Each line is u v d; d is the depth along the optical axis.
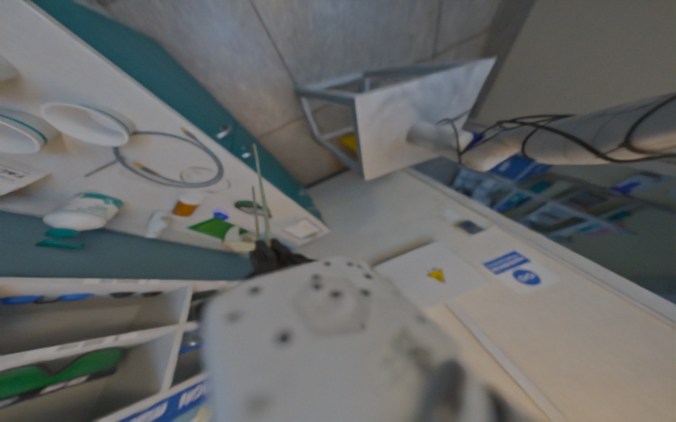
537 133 0.252
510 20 0.934
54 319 0.297
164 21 0.623
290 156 1.291
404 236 0.949
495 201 2.679
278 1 0.672
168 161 0.391
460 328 0.629
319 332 0.063
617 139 0.166
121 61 0.309
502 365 0.527
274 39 0.754
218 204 0.551
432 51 1.014
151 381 0.272
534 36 0.897
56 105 0.229
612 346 0.499
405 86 0.421
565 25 0.801
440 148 0.465
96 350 0.248
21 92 0.246
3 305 0.242
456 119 0.579
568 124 0.212
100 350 0.252
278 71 0.850
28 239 0.333
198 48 0.702
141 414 0.304
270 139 1.128
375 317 0.075
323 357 0.054
